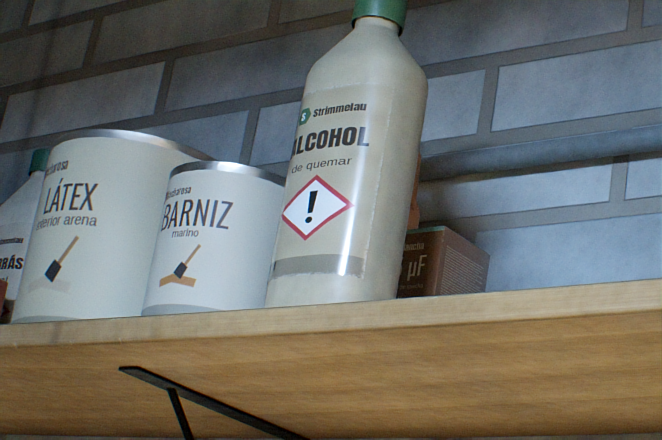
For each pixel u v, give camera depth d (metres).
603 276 1.193
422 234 1.151
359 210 1.031
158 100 1.578
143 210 1.256
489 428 1.160
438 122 1.351
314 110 1.083
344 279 1.013
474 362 0.993
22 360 1.182
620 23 1.282
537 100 1.299
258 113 1.484
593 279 1.197
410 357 1.003
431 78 1.376
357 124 1.056
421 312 0.938
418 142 1.085
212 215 1.134
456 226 1.294
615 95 1.256
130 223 1.249
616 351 0.929
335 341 0.992
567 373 0.989
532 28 1.333
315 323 0.982
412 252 1.149
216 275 1.116
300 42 1.491
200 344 1.049
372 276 1.023
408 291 1.137
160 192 1.267
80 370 1.180
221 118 1.512
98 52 1.671
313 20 1.493
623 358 0.941
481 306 0.915
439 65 1.377
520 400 1.069
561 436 1.157
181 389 1.172
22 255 1.446
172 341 1.053
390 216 1.045
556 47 1.310
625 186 1.215
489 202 1.284
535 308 0.893
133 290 1.232
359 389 1.101
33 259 1.264
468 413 1.124
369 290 1.019
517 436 1.173
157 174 1.270
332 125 1.066
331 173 1.048
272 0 1.539
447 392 1.075
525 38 1.333
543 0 1.339
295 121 1.451
